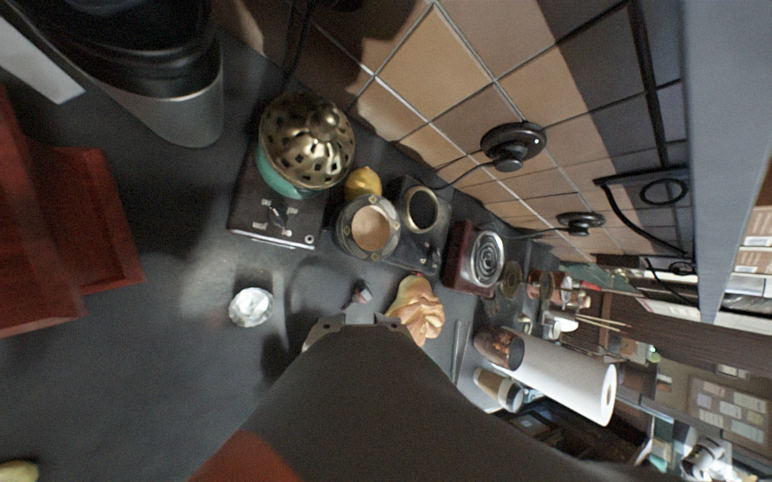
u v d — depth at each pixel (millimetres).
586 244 637
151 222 235
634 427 2804
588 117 246
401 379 65
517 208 525
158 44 116
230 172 272
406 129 348
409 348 97
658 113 224
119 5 107
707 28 59
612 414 2976
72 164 189
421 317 399
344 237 248
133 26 111
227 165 270
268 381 303
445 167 431
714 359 1048
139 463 236
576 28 177
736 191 111
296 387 67
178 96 143
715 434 1755
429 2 182
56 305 128
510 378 678
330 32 229
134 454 233
